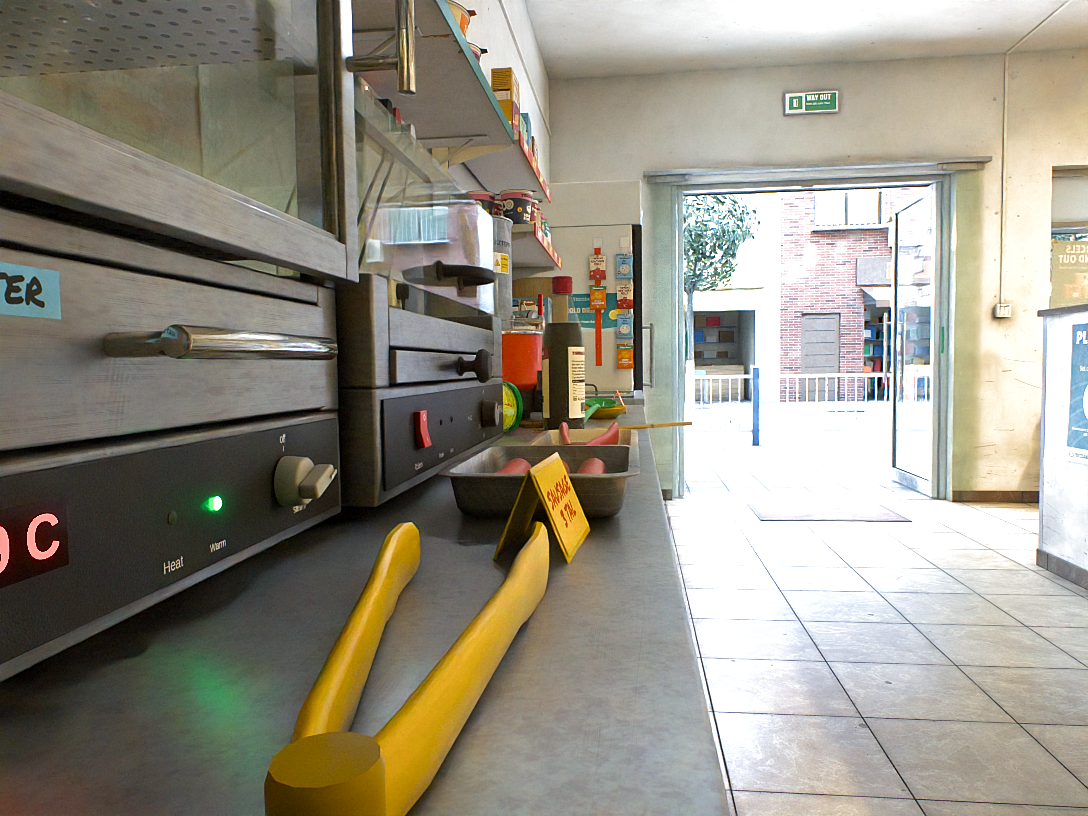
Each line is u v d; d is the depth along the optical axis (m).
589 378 4.057
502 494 0.558
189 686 0.273
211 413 0.352
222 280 0.370
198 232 0.320
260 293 0.413
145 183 0.285
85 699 0.263
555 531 0.436
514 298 2.879
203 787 0.207
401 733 0.186
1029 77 5.083
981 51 5.059
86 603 0.274
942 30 4.729
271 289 0.420
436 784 0.206
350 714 0.224
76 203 0.257
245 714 0.250
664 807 0.194
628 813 0.192
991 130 5.128
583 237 4.019
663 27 4.630
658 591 0.379
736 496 5.608
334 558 0.455
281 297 0.437
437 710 0.204
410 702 0.198
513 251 2.577
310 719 0.191
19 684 0.277
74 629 0.268
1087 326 3.227
